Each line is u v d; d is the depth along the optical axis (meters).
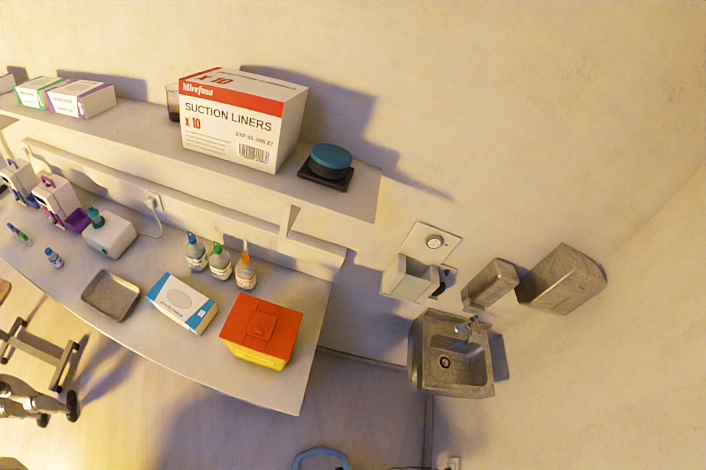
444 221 0.749
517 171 0.588
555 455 0.601
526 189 0.619
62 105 0.394
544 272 0.756
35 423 0.606
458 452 1.092
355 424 1.405
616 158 0.477
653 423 0.345
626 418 0.433
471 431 1.092
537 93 0.440
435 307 1.090
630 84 0.342
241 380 0.684
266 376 0.721
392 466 1.258
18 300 0.930
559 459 0.576
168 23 0.408
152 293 0.688
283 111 0.399
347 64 0.481
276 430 1.241
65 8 0.311
